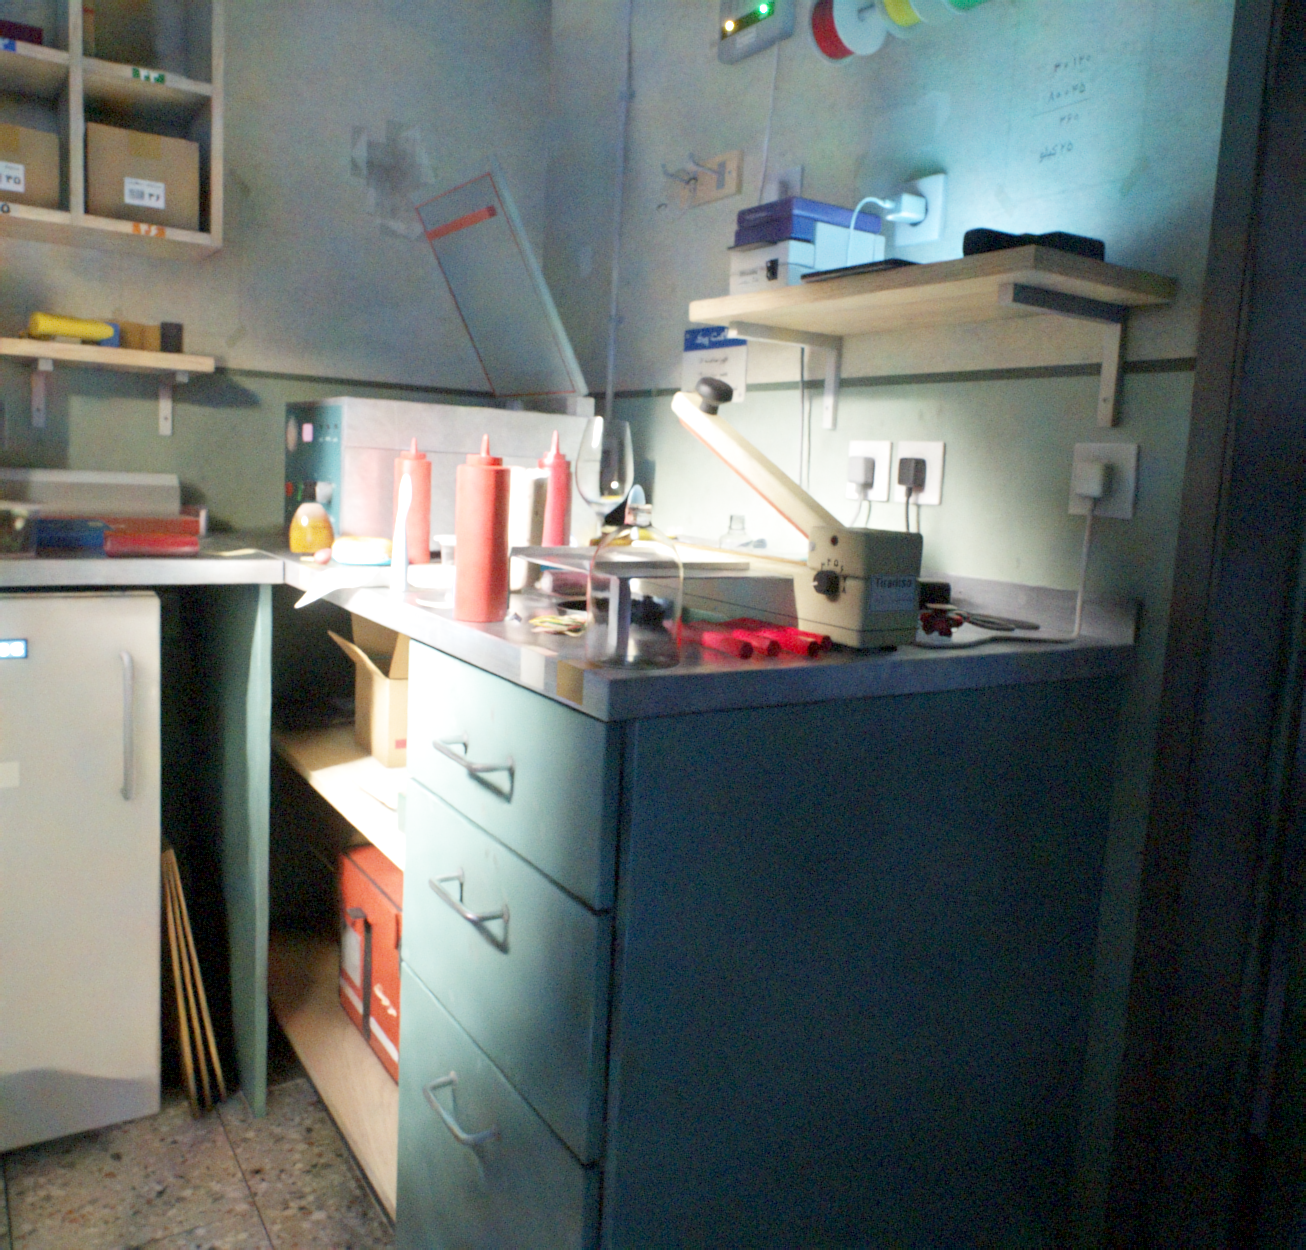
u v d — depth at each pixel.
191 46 1.994
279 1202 1.598
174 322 1.909
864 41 1.523
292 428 1.959
